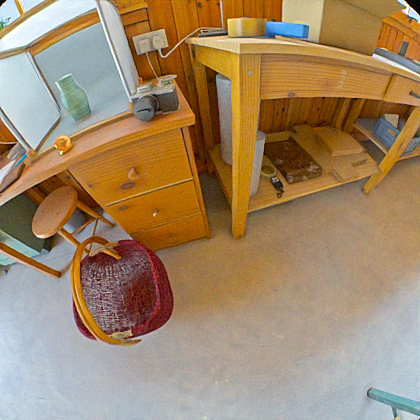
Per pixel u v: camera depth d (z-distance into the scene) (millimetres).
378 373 469
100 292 817
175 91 390
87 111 482
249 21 284
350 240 895
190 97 857
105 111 495
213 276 906
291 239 961
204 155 1222
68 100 409
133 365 681
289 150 1017
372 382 454
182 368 667
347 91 381
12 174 393
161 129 404
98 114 493
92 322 415
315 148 963
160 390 608
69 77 372
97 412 523
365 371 499
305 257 891
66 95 398
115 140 389
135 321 784
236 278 886
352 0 169
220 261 947
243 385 595
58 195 762
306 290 796
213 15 521
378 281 728
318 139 989
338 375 531
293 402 509
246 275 887
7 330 751
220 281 888
